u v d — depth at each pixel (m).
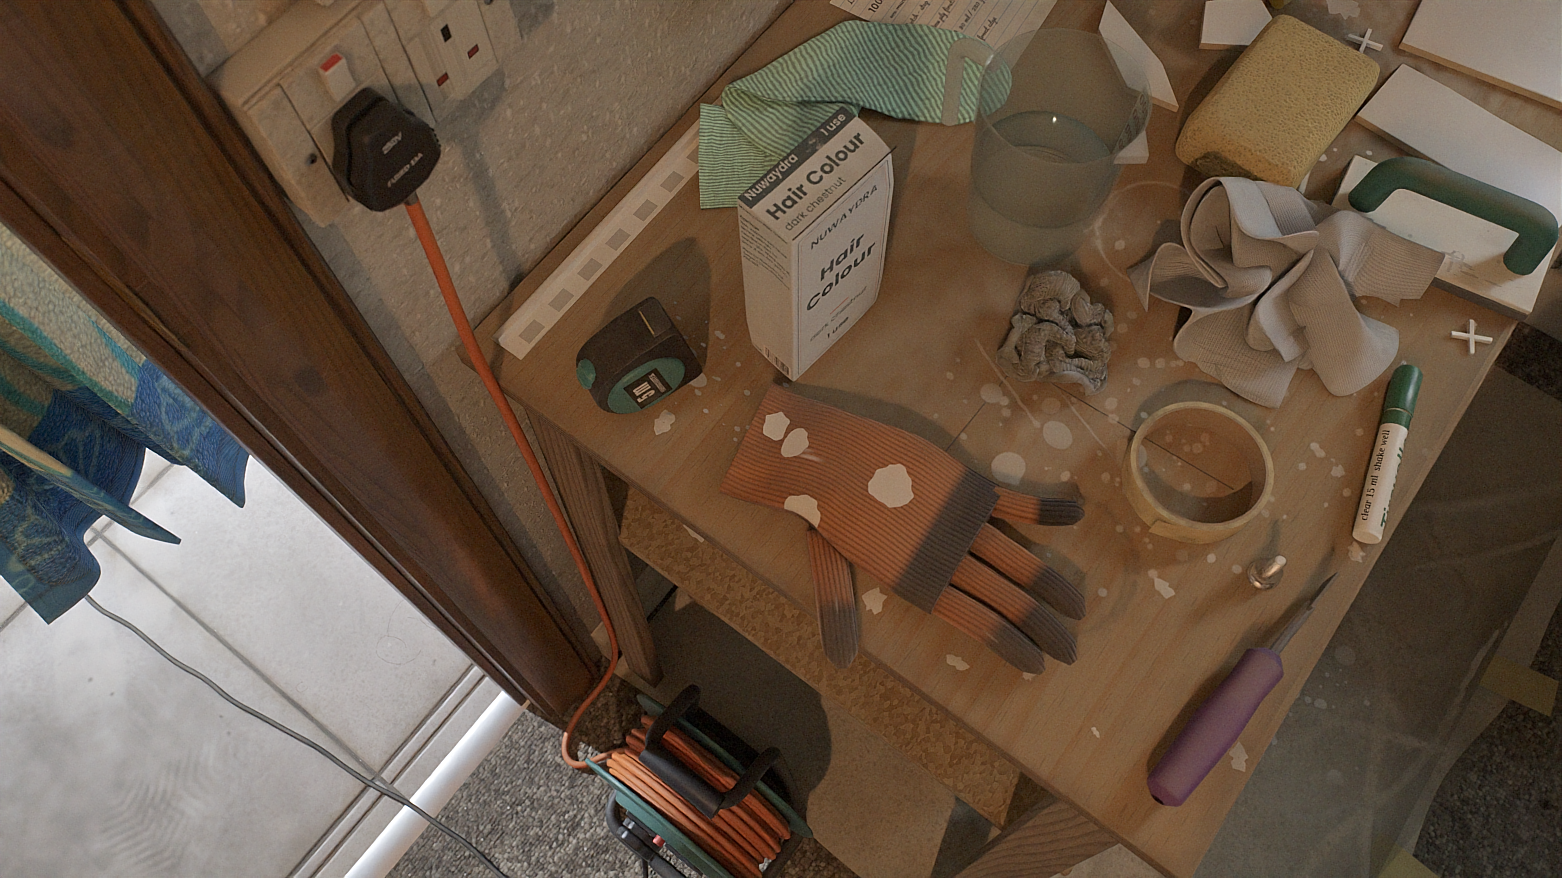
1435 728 1.463
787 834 1.262
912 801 1.438
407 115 0.560
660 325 0.712
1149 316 0.796
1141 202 0.833
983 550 0.717
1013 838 0.893
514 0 0.662
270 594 1.561
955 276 0.811
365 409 0.736
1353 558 0.724
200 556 1.585
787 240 0.632
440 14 0.570
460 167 0.706
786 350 0.749
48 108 0.457
